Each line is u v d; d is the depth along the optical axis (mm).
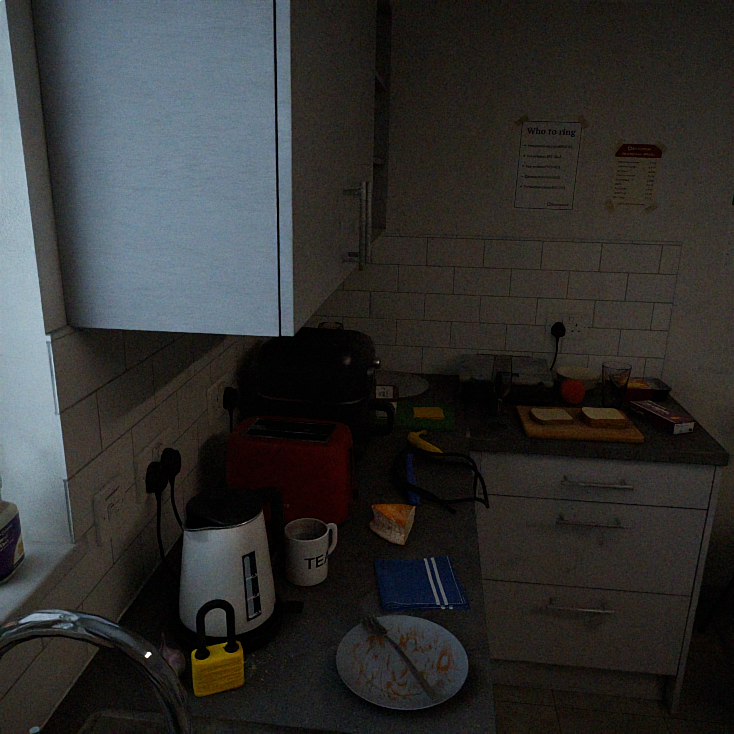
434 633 1063
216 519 995
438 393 2258
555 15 2111
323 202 1059
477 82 2191
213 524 1115
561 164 2231
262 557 1041
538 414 1992
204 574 1002
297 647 1049
